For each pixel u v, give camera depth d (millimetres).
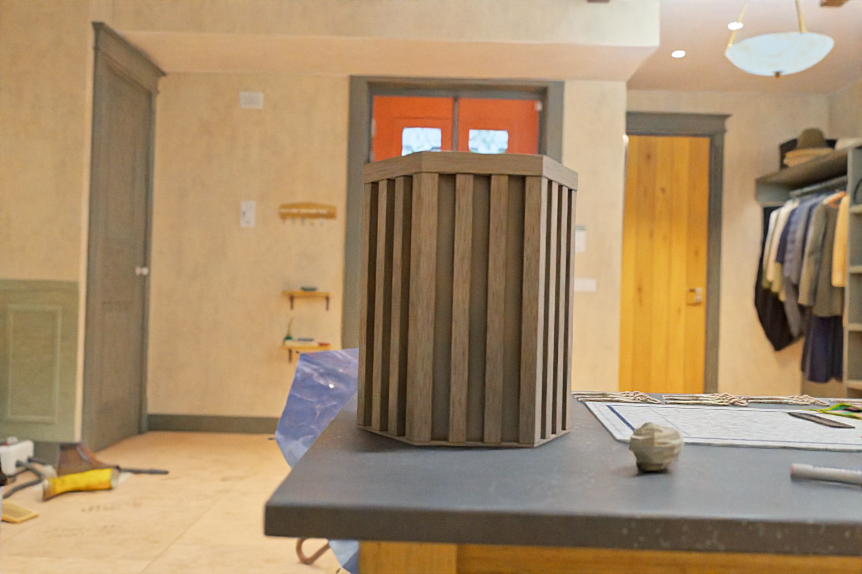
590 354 5368
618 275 5373
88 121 4370
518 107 5564
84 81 4345
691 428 1040
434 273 886
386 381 952
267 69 5326
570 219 996
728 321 6746
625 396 1368
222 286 5397
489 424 888
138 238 5152
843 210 5424
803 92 6691
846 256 5397
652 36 4600
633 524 629
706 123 6741
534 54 4831
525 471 770
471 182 890
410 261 923
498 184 891
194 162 5409
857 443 961
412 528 631
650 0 4603
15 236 4338
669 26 5189
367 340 981
